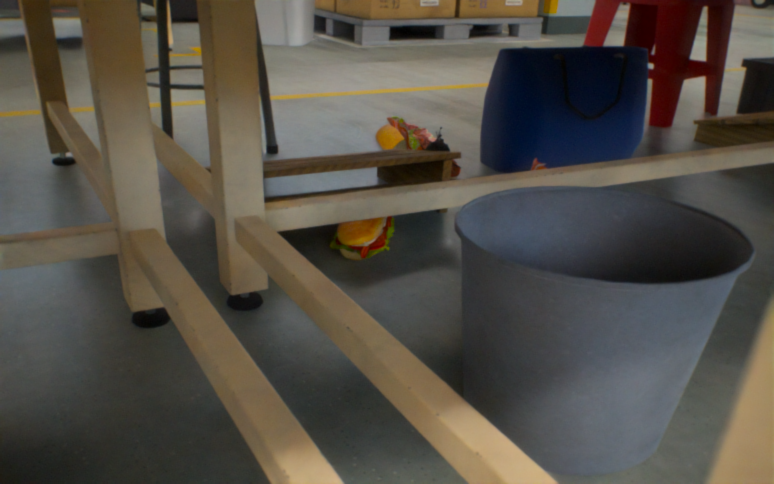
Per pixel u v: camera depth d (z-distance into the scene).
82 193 1.448
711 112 2.309
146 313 0.971
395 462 0.730
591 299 0.595
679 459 0.748
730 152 1.320
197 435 0.760
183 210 1.376
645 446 0.717
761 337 0.136
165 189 1.486
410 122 2.100
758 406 0.140
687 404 0.839
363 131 1.985
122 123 0.821
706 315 0.630
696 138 1.991
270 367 0.884
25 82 2.471
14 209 1.354
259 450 0.540
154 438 0.753
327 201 1.002
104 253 0.893
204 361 0.649
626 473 0.726
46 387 0.831
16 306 1.007
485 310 0.668
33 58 1.485
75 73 2.655
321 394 0.835
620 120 1.625
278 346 0.930
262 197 0.940
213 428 0.772
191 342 0.684
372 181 1.577
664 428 0.727
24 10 1.439
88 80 2.539
